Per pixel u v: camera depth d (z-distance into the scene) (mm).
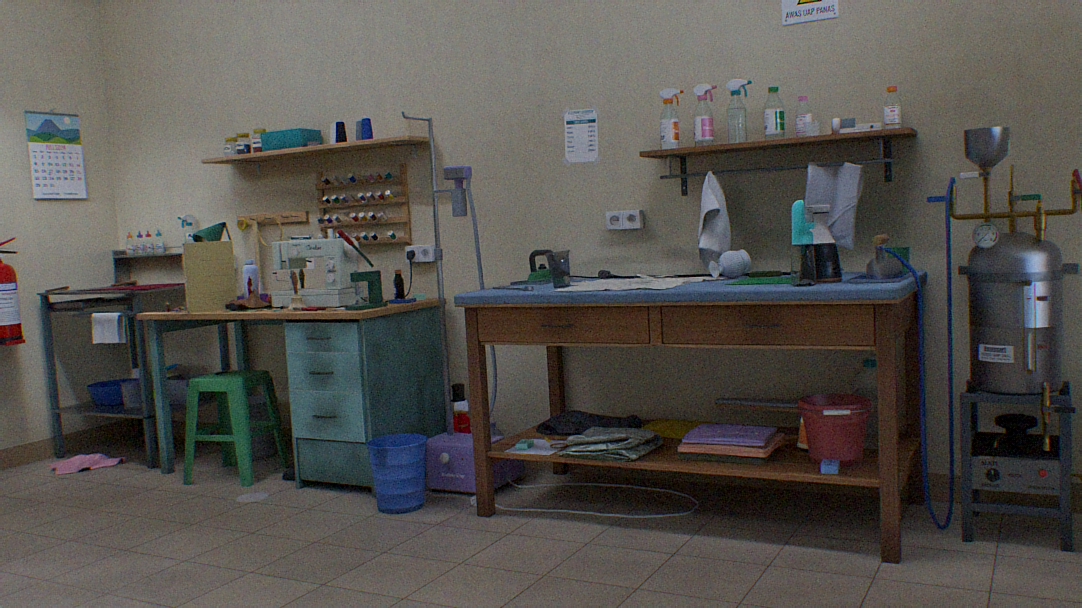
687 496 3556
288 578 2931
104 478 4341
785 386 3550
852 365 3427
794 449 3217
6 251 4554
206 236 4510
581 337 3184
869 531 3062
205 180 4872
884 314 2716
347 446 3836
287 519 3551
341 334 3759
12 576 3080
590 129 3820
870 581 2652
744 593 2619
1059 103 3036
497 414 4169
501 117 4012
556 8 3842
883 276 2865
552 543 3121
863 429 2984
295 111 4543
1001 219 3150
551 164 3922
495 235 4083
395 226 4330
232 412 4076
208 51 4774
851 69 3328
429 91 4170
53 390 4777
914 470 3293
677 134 3529
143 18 4972
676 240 3697
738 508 3382
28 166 4770
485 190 4085
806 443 3164
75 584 2976
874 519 3177
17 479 4411
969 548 2860
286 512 3643
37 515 3786
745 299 2869
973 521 3100
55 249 4897
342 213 4468
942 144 3212
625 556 2962
